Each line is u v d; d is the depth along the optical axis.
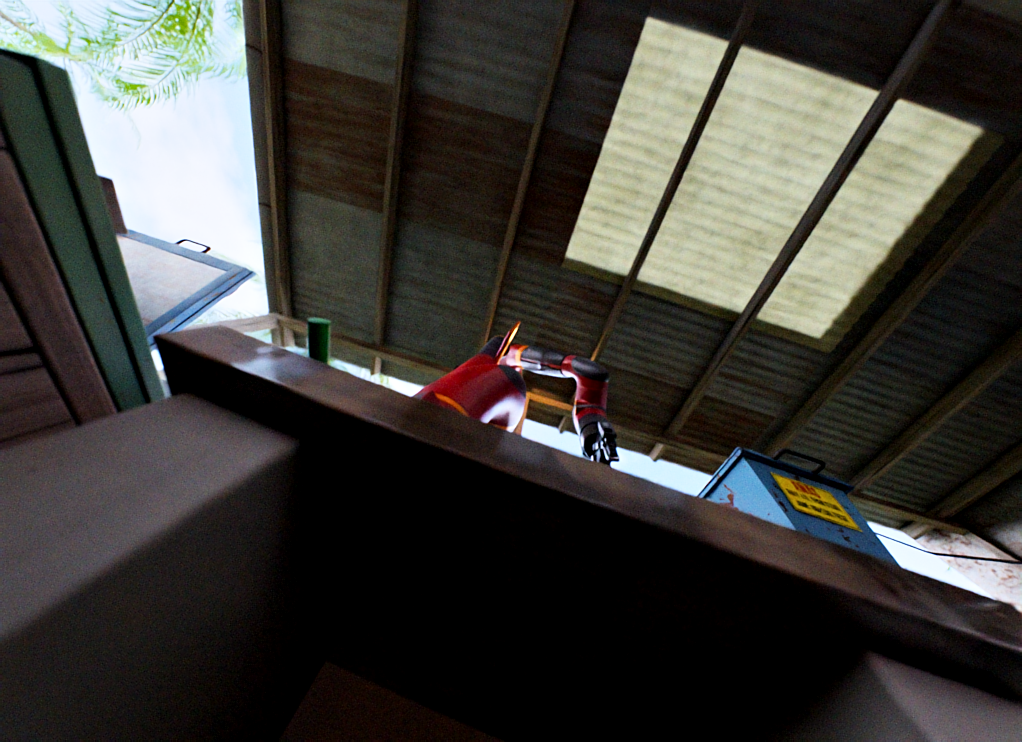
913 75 1.135
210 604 0.188
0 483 0.139
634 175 1.519
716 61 1.289
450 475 0.219
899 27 1.147
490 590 0.271
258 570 0.227
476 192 1.666
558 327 1.944
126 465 0.168
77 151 0.218
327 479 0.256
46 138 0.203
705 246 1.613
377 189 1.728
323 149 1.672
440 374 1.976
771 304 1.680
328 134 1.628
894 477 2.050
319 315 2.139
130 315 0.283
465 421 0.252
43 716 0.115
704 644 0.237
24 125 0.193
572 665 0.297
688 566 0.204
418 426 0.226
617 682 0.293
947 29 1.125
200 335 0.255
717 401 1.994
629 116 1.422
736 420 2.033
